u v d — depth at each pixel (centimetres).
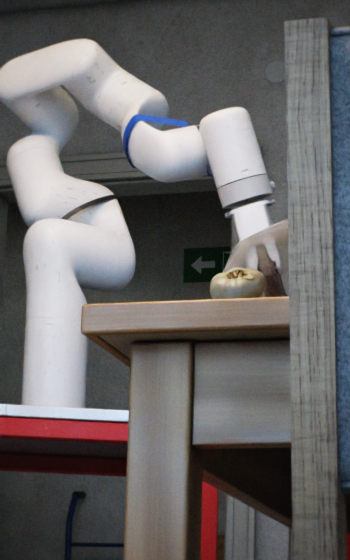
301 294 109.5
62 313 214.6
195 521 127.0
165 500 125.0
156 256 637.3
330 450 107.1
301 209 110.4
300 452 107.8
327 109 110.9
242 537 441.0
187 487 125.0
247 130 207.5
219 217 634.6
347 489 107.8
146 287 634.8
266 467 171.2
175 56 489.7
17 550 619.1
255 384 126.5
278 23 483.3
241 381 126.9
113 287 223.8
